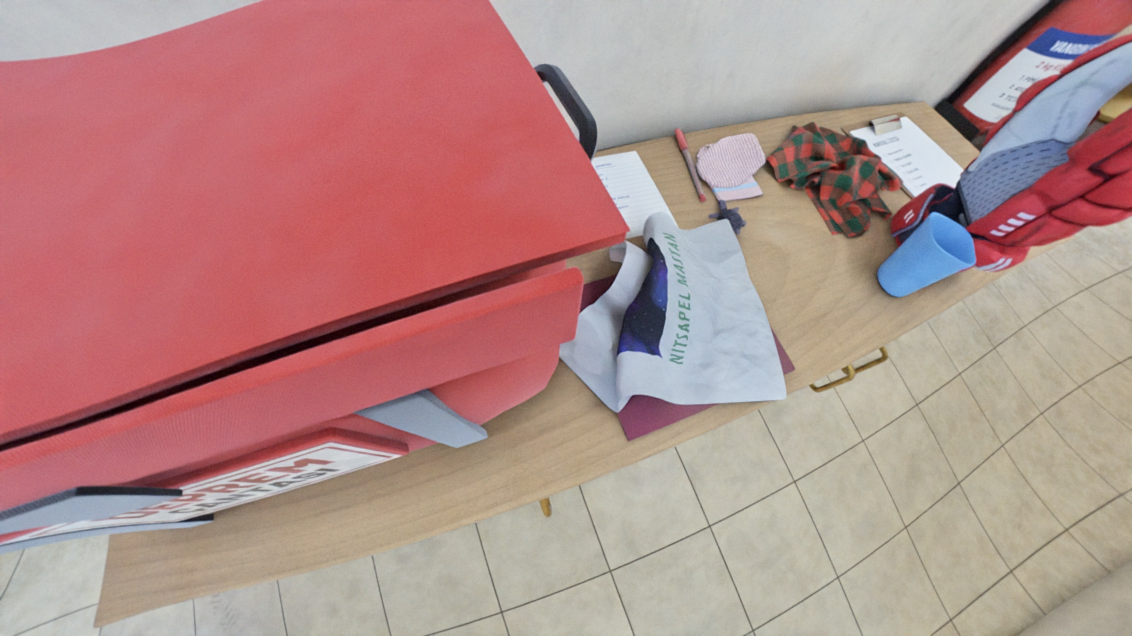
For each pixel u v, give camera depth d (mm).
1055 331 1250
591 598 906
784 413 1122
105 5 195
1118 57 237
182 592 258
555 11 327
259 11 181
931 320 1271
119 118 137
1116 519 930
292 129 124
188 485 148
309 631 842
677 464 1059
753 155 474
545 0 314
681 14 365
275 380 84
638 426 331
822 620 854
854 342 371
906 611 842
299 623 849
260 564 274
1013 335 1241
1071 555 885
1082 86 250
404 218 104
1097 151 228
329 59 146
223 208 107
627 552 957
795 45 441
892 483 1012
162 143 126
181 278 95
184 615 828
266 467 162
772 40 425
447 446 325
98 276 96
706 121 534
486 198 107
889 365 1189
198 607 841
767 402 344
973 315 1283
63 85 154
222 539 281
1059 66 498
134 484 139
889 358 1201
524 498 307
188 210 107
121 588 255
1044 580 857
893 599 861
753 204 454
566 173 111
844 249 426
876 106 580
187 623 819
